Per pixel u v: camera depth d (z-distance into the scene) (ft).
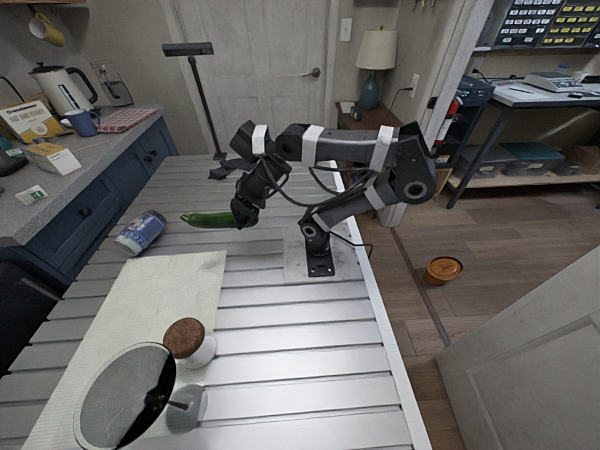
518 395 2.335
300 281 1.958
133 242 2.091
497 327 2.601
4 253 2.066
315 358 1.571
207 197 2.881
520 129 6.847
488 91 4.760
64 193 2.392
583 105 4.718
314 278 1.976
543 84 4.978
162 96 5.581
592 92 4.676
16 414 1.369
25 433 1.308
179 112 5.867
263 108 6.183
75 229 2.651
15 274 2.069
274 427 1.318
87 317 1.824
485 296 4.685
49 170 2.640
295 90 5.921
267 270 2.089
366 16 4.775
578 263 1.832
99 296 1.944
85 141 3.232
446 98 3.875
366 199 1.493
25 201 2.180
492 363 2.682
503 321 2.523
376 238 5.858
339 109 5.363
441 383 3.631
